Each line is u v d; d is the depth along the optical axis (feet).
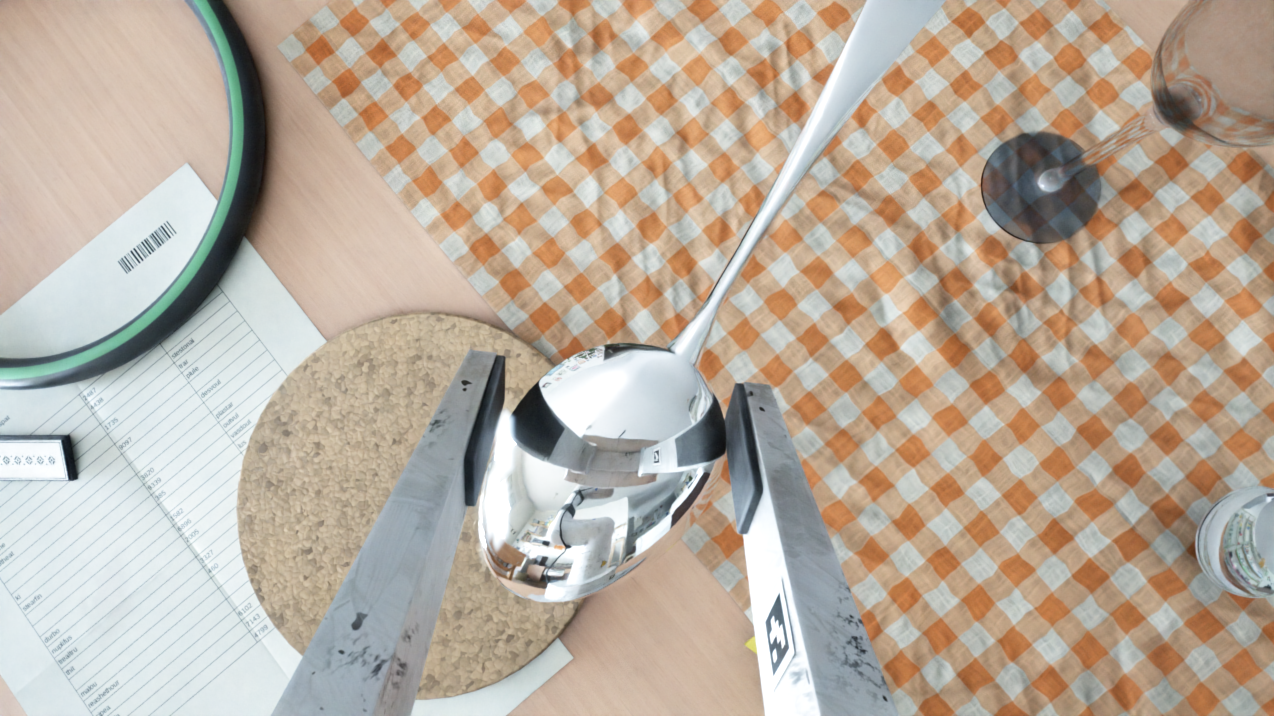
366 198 1.137
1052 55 1.092
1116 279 1.052
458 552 1.035
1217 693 0.987
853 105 0.477
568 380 0.453
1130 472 1.023
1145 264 1.052
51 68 1.193
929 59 1.103
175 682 1.075
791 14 1.122
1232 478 1.014
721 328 1.079
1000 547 1.024
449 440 0.388
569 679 1.043
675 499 0.464
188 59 1.180
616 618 1.048
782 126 1.099
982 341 1.049
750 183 1.099
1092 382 1.039
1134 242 1.056
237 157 1.098
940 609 1.020
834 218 1.083
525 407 0.465
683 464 0.456
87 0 1.202
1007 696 1.002
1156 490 1.019
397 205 1.133
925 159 1.086
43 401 1.132
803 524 0.368
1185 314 1.041
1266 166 1.056
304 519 1.053
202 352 1.125
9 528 1.114
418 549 0.320
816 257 1.082
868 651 0.305
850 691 0.287
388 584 0.302
